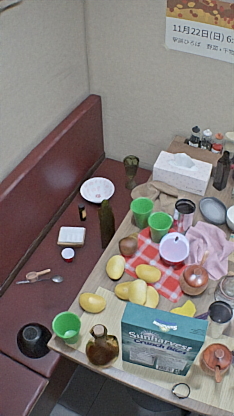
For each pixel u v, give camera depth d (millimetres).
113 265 1191
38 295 1493
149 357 925
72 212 1810
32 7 1156
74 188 1867
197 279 1104
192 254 1242
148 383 966
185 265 1241
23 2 1100
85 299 1105
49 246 1669
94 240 1690
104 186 1882
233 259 1251
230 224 1288
